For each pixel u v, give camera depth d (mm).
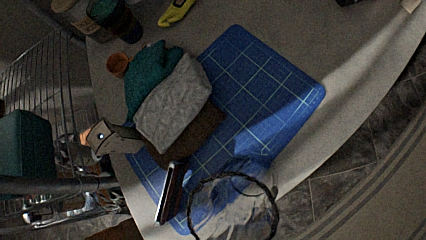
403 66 288
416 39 309
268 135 280
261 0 464
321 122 275
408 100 861
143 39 462
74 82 643
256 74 353
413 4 331
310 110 290
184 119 261
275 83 334
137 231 543
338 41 357
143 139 286
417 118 774
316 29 385
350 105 278
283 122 288
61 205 356
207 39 427
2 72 398
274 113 301
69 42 543
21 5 388
